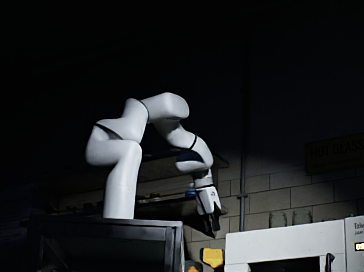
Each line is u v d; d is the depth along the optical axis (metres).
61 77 3.979
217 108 3.234
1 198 3.831
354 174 2.699
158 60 3.585
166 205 2.902
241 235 2.269
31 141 3.897
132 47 3.709
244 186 2.945
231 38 3.363
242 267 2.217
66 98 3.877
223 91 3.255
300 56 3.086
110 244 1.817
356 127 2.784
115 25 3.610
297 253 2.129
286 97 3.039
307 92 2.987
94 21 3.584
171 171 3.144
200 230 3.002
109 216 1.824
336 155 2.772
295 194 2.812
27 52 3.919
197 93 3.342
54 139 3.792
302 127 2.930
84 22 3.597
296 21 3.180
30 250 1.607
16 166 3.884
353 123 2.799
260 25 3.293
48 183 3.400
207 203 2.477
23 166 3.849
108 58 3.814
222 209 2.915
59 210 3.336
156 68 3.569
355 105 2.827
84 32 3.690
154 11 3.469
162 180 3.243
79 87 3.852
